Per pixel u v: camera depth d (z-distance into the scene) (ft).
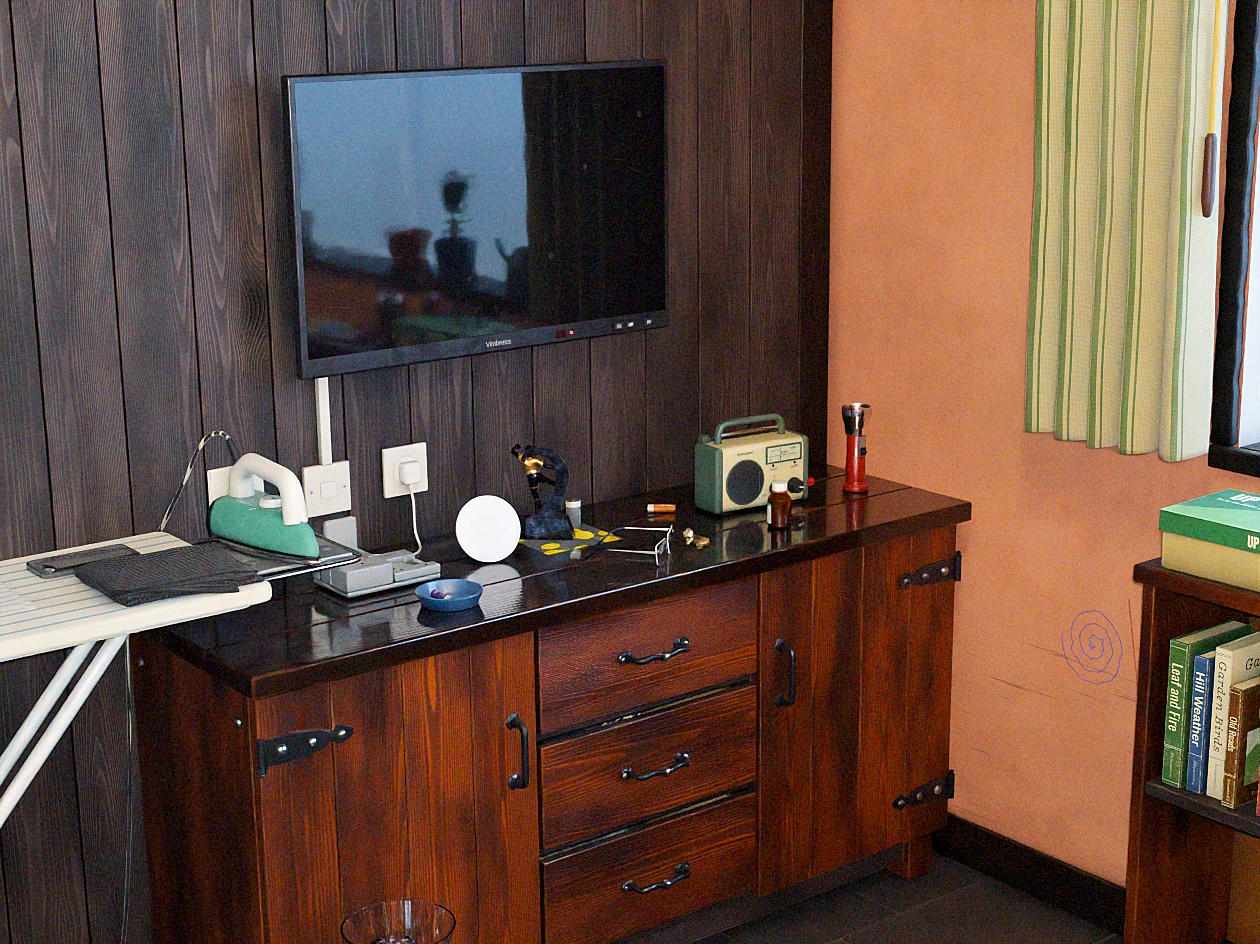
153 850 10.206
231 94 9.806
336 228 9.979
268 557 9.321
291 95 9.687
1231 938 10.761
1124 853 11.380
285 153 9.791
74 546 9.739
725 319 12.095
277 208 10.079
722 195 11.894
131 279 9.664
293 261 9.904
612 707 10.284
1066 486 11.290
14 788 8.768
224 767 9.315
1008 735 11.967
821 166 12.344
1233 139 9.958
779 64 11.978
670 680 10.501
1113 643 11.198
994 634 11.926
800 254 12.378
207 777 9.494
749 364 12.300
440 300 10.445
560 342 11.001
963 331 11.732
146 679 9.907
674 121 11.565
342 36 10.121
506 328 10.742
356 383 10.562
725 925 11.326
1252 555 9.322
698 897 10.939
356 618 9.627
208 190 9.827
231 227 9.943
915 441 12.198
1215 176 9.633
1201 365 9.947
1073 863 11.709
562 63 10.659
